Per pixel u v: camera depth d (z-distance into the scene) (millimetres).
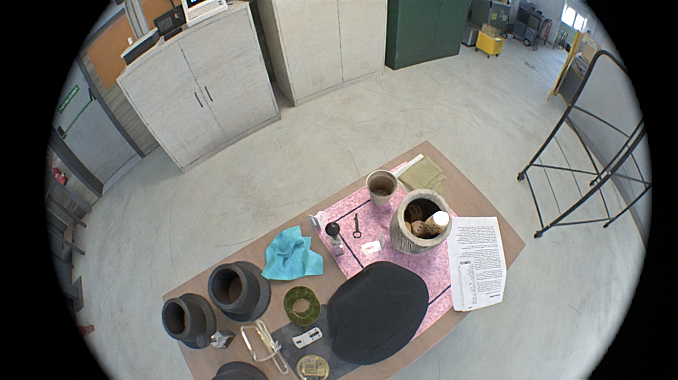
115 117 1252
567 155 1581
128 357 746
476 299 543
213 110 1403
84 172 1260
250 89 1471
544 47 3638
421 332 511
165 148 1329
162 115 1146
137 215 1412
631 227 1024
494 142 1652
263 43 1828
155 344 879
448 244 637
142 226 1356
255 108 1621
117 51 865
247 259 640
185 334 420
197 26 884
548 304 944
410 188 719
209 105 1353
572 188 1378
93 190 1415
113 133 1430
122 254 1213
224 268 527
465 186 744
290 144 1691
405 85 2063
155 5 844
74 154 1070
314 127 1775
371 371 466
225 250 1267
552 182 1422
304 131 1757
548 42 3634
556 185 1405
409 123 1765
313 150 1647
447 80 2137
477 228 658
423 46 2127
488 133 1707
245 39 1154
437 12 1794
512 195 1383
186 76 1084
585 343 668
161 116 1145
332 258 639
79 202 1241
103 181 1608
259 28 1682
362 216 700
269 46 1680
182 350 464
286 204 1424
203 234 1324
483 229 655
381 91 2008
